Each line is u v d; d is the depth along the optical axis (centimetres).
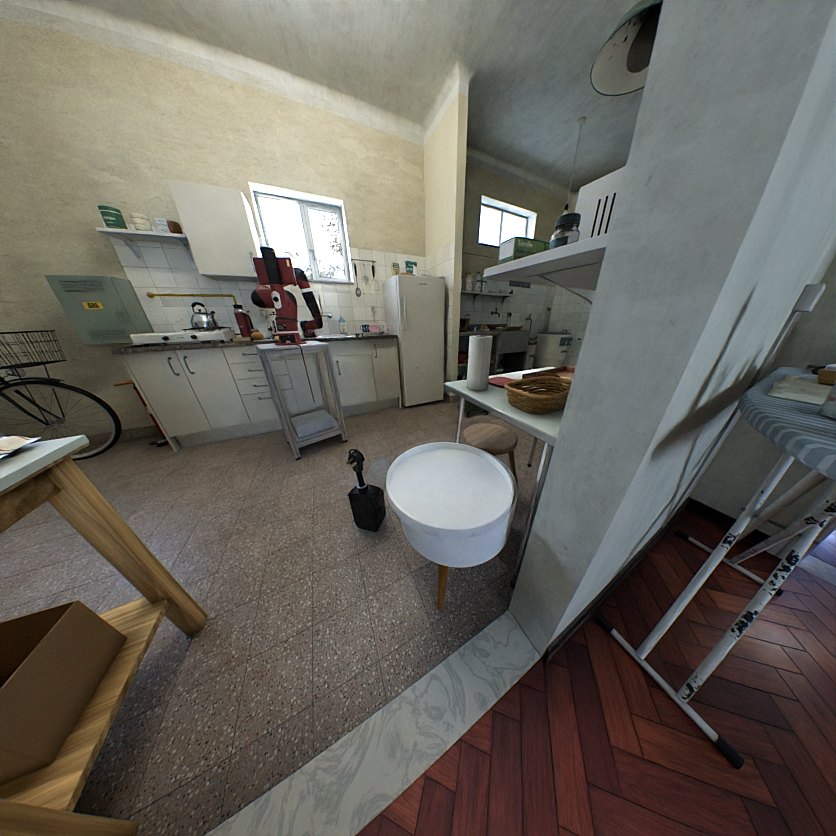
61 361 149.5
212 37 136.1
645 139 27.3
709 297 25.5
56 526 109.7
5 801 27.0
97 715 42.9
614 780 47.6
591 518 44.6
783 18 17.4
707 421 54.1
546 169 278.3
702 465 85.8
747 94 20.1
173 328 187.4
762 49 18.7
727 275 23.9
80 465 159.6
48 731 37.6
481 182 264.9
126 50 127.8
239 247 169.5
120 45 126.1
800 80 17.6
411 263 235.6
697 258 25.7
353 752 51.8
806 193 28.3
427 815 44.4
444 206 213.7
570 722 55.8
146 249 164.1
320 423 178.2
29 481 40.3
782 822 40.9
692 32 22.0
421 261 266.4
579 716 56.7
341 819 43.8
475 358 83.2
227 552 99.6
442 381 271.5
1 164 121.3
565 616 58.6
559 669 65.2
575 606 60.6
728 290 25.8
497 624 75.8
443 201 213.6
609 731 54.2
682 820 42.5
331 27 135.2
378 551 100.8
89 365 170.7
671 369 29.8
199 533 108.4
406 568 93.8
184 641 70.4
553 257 45.0
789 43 17.5
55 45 115.2
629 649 67.1
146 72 134.7
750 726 53.2
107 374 177.5
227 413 184.5
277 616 77.6
